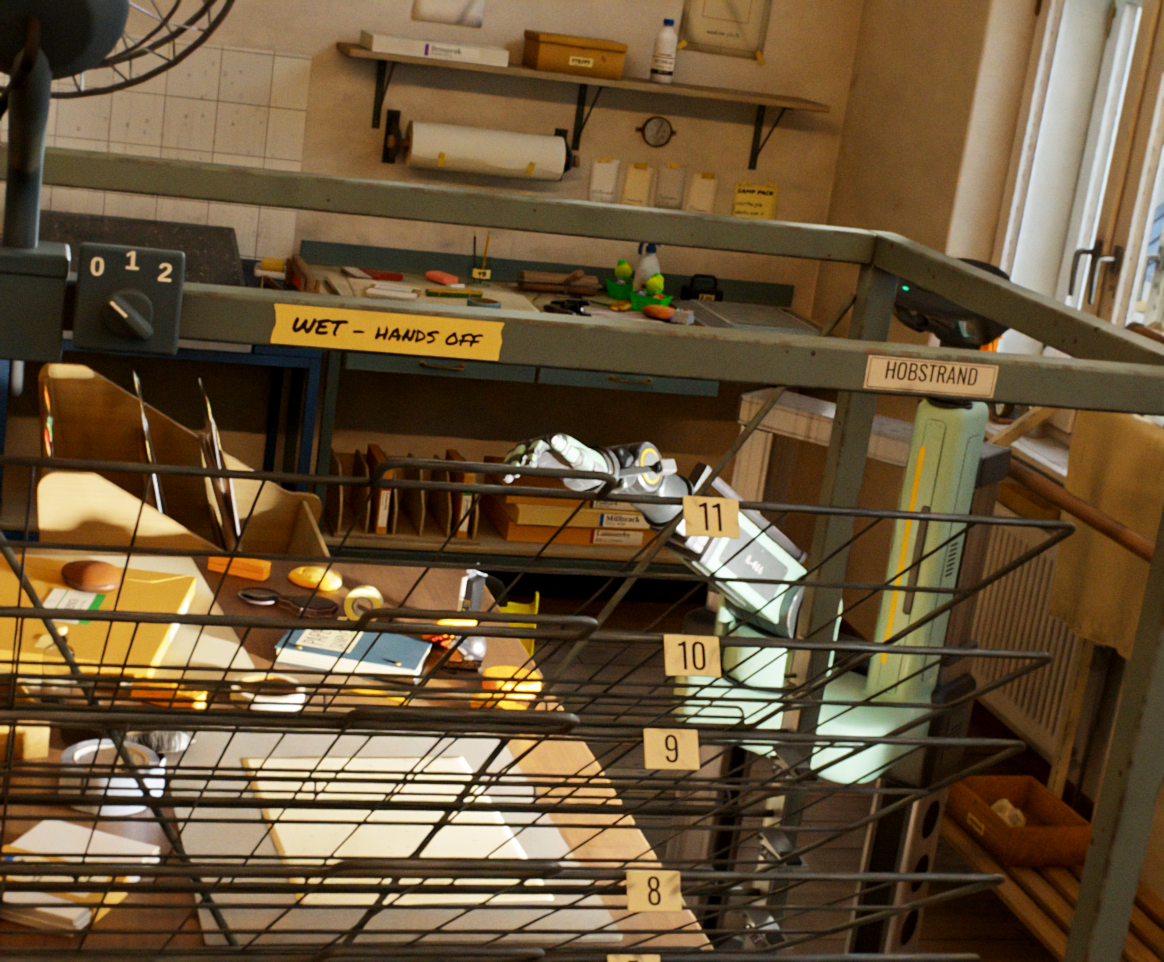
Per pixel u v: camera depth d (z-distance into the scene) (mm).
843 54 6241
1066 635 4879
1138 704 1305
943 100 5625
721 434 6507
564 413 6355
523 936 2082
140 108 5764
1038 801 4363
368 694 1748
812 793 4872
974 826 4244
